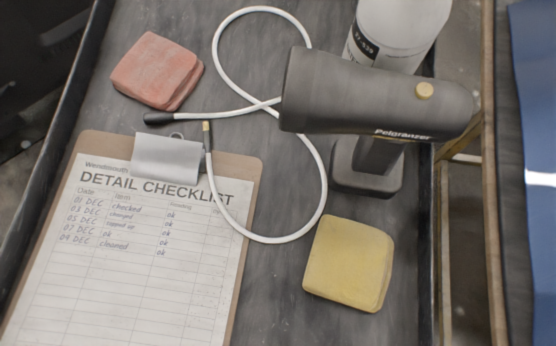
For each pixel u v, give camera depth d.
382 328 0.466
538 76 0.629
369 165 0.465
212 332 0.454
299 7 0.618
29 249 0.482
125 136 0.532
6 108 1.314
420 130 0.360
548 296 0.514
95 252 0.479
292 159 0.533
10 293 0.466
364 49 0.456
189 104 0.555
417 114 0.352
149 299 0.463
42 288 0.464
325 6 0.620
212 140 0.538
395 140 0.404
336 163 0.497
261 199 0.512
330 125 0.361
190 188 0.510
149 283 0.469
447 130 0.357
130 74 0.541
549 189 0.558
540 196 0.555
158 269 0.475
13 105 1.322
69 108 0.519
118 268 0.474
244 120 0.550
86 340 0.448
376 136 0.382
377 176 0.492
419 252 0.489
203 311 0.461
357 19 0.447
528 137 0.584
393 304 0.475
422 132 0.361
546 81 0.624
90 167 0.514
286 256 0.489
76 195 0.501
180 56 0.558
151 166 0.505
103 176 0.511
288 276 0.481
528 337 0.536
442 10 0.408
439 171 1.194
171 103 0.543
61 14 1.237
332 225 0.483
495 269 0.575
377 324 0.467
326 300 0.474
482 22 0.729
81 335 0.449
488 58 0.694
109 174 0.512
